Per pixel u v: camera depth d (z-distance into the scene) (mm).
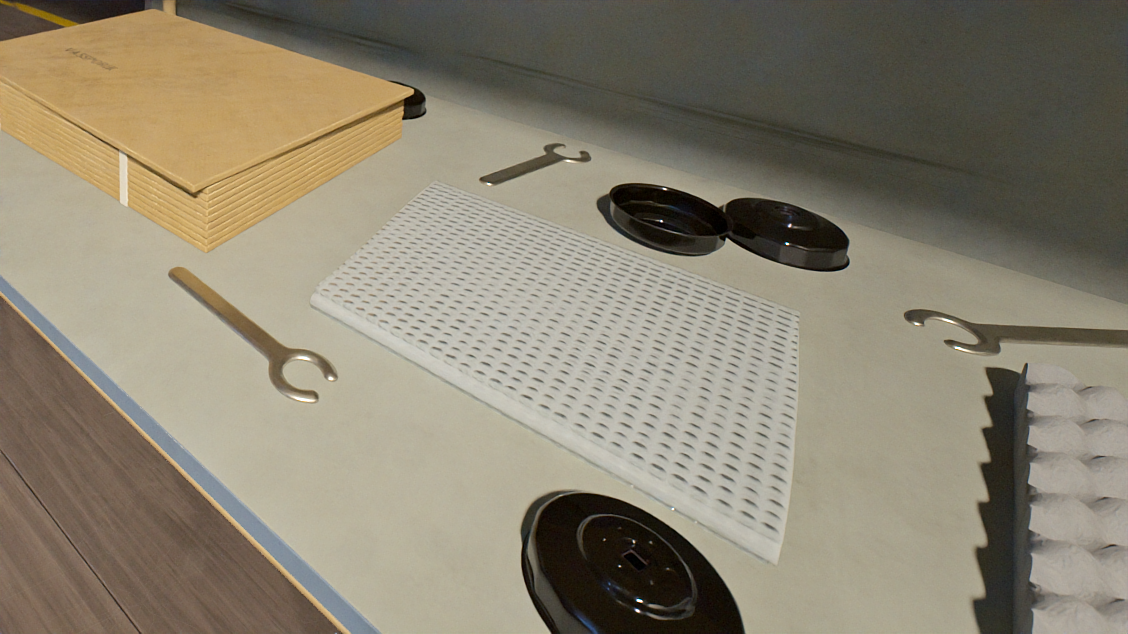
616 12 882
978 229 678
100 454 683
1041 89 634
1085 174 623
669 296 609
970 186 677
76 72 935
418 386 512
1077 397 459
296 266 652
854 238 693
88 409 736
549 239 693
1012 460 451
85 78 912
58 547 596
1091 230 626
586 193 779
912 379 517
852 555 393
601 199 766
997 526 409
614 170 831
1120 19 595
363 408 493
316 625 537
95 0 2463
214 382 516
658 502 424
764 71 781
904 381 515
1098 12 603
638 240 691
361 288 620
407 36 1109
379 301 603
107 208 752
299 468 447
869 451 458
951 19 668
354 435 471
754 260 659
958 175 682
